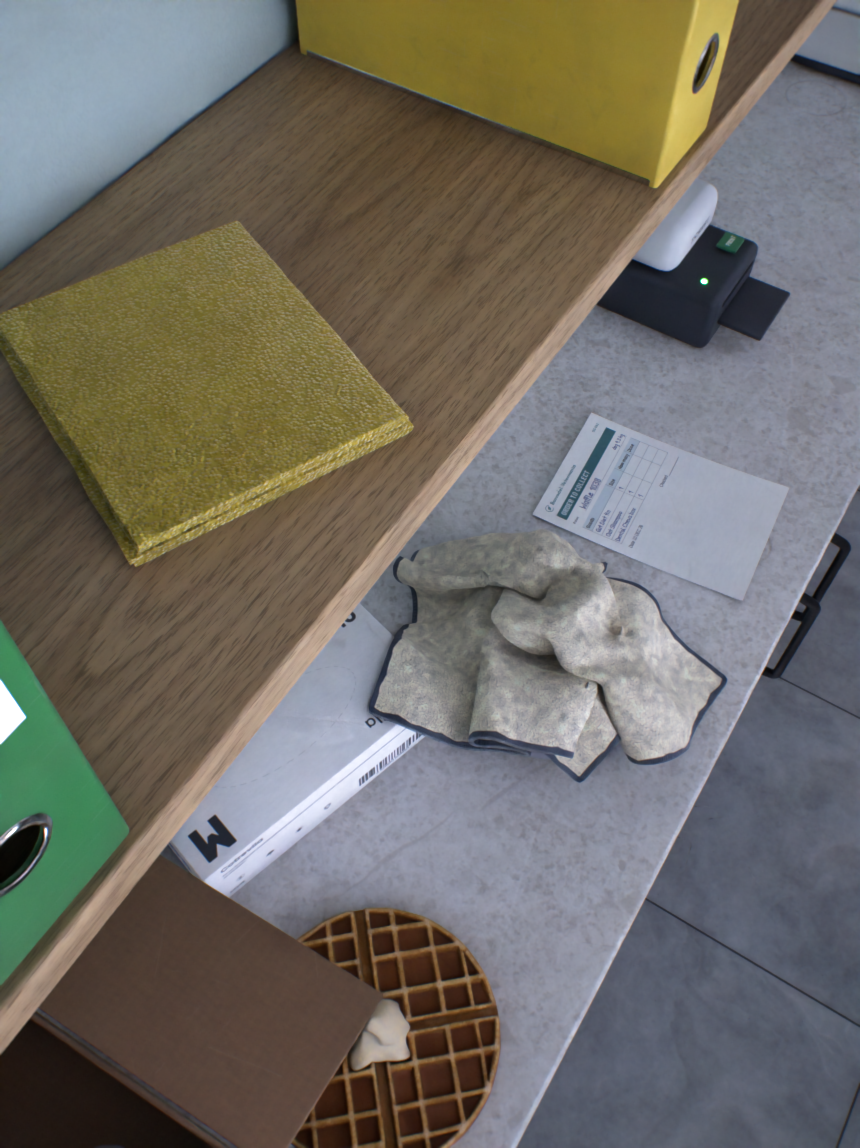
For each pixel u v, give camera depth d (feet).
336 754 2.680
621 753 2.925
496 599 2.985
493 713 2.669
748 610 3.189
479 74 2.189
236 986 2.230
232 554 1.642
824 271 4.037
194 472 1.675
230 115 2.274
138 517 1.624
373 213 2.101
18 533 1.658
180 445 1.706
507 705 2.686
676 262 3.614
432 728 2.726
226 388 1.772
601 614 2.816
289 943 2.318
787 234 4.154
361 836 2.783
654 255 3.605
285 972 2.268
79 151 2.040
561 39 2.032
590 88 2.073
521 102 2.182
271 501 1.701
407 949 2.587
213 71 2.261
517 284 1.992
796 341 3.826
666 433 3.573
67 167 2.032
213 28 2.201
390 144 2.226
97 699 1.501
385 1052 2.415
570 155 2.208
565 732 2.662
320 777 2.645
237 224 2.005
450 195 2.135
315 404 1.757
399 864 2.743
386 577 3.235
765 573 3.264
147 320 1.861
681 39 1.904
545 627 2.728
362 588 1.670
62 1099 2.417
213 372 1.791
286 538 1.661
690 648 3.074
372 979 2.550
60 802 1.199
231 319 1.864
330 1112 2.387
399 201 2.122
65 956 1.346
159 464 1.684
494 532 3.335
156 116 2.176
